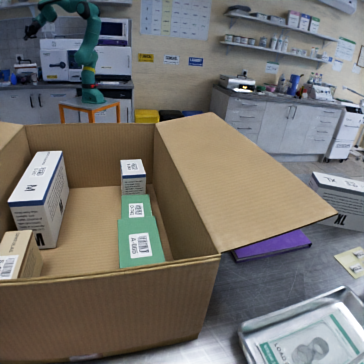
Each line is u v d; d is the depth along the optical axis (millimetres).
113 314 250
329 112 2880
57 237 490
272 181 345
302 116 2870
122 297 238
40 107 2073
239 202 315
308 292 434
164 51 2630
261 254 503
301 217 277
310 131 3023
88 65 1765
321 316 388
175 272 238
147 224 393
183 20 2496
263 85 3012
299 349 329
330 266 494
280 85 3017
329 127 3063
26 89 1992
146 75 2726
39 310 219
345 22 2846
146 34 2492
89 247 483
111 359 313
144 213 496
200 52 2722
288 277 464
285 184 335
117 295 235
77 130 580
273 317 357
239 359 326
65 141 586
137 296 243
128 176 561
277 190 326
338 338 348
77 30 2304
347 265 495
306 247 539
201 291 268
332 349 333
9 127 504
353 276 468
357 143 3876
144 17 2396
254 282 449
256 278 458
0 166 412
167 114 2714
